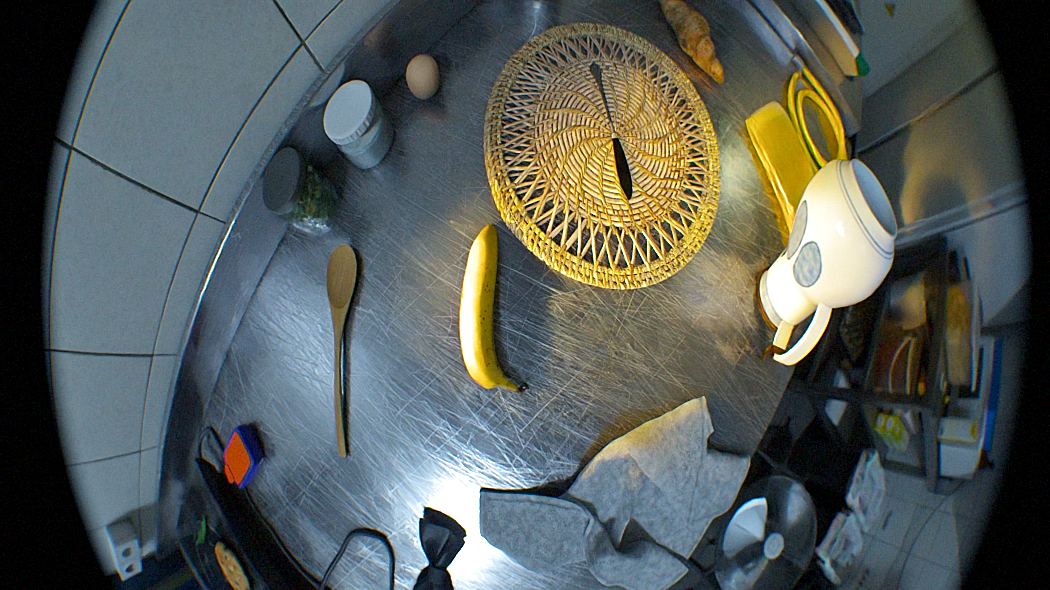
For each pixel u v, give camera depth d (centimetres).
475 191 36.8
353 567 30.5
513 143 37.4
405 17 30.8
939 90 46.4
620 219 36.2
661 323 36.6
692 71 41.0
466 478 33.4
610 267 36.9
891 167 91.2
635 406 35.5
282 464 31.3
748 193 39.5
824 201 21.6
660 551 32.4
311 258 34.7
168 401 20.9
